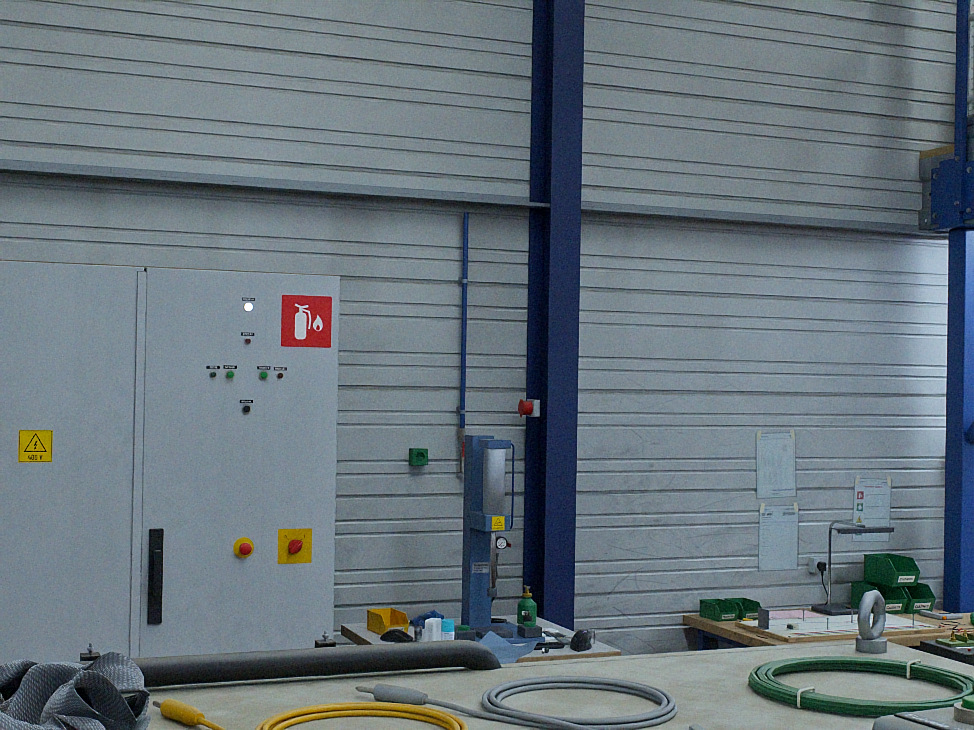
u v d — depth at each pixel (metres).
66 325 4.251
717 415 6.318
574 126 5.779
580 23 5.791
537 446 5.946
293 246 5.566
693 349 6.264
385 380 5.711
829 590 6.395
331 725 0.801
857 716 0.846
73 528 4.258
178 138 5.394
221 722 0.804
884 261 6.664
